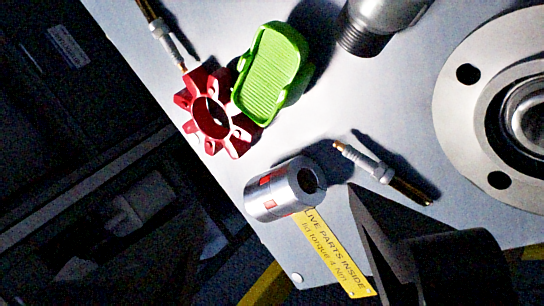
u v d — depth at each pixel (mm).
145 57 443
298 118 379
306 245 448
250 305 643
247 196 401
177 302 162
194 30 394
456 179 329
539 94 242
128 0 419
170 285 167
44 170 1872
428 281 114
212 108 428
